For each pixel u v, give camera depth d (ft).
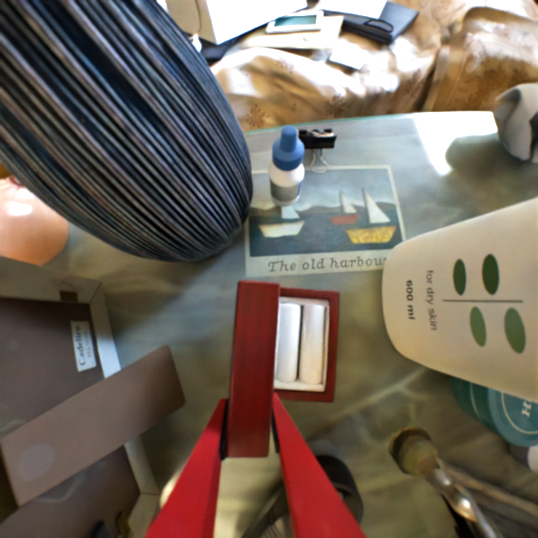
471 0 1.386
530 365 0.168
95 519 0.242
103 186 0.187
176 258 0.384
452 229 0.308
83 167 0.166
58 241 0.477
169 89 0.171
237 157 0.306
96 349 0.426
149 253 0.328
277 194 0.484
